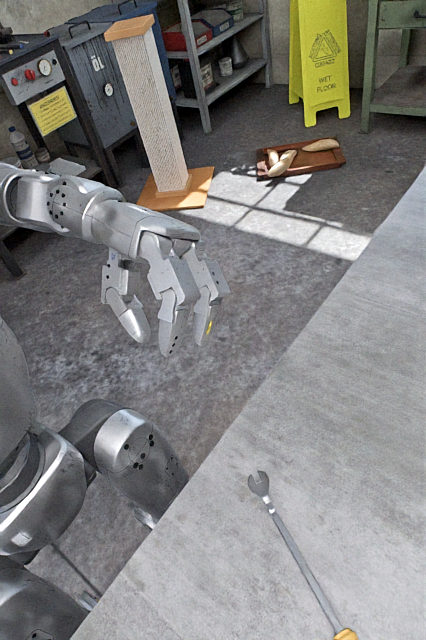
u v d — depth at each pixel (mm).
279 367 471
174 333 340
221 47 3081
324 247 1810
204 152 2633
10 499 449
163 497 623
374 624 304
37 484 466
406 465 374
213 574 346
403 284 517
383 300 506
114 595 350
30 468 460
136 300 412
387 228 593
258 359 1479
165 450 612
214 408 1380
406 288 512
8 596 459
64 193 390
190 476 1241
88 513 1226
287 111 2799
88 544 1166
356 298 517
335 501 365
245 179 2317
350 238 1816
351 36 2646
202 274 380
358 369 449
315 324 502
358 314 499
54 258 2159
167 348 342
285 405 437
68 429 561
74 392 1540
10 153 2463
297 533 354
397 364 444
